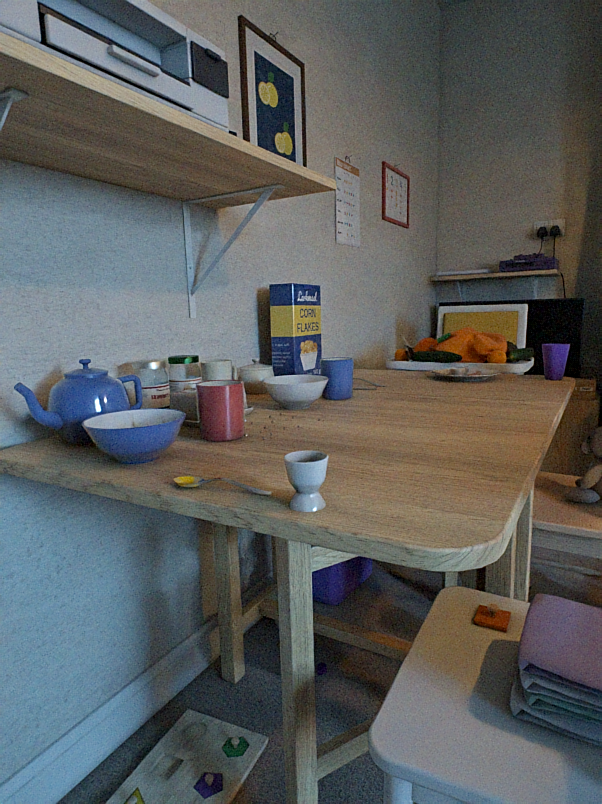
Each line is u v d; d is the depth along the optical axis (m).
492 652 0.758
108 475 0.705
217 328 1.382
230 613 1.309
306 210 1.738
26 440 0.942
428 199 2.847
